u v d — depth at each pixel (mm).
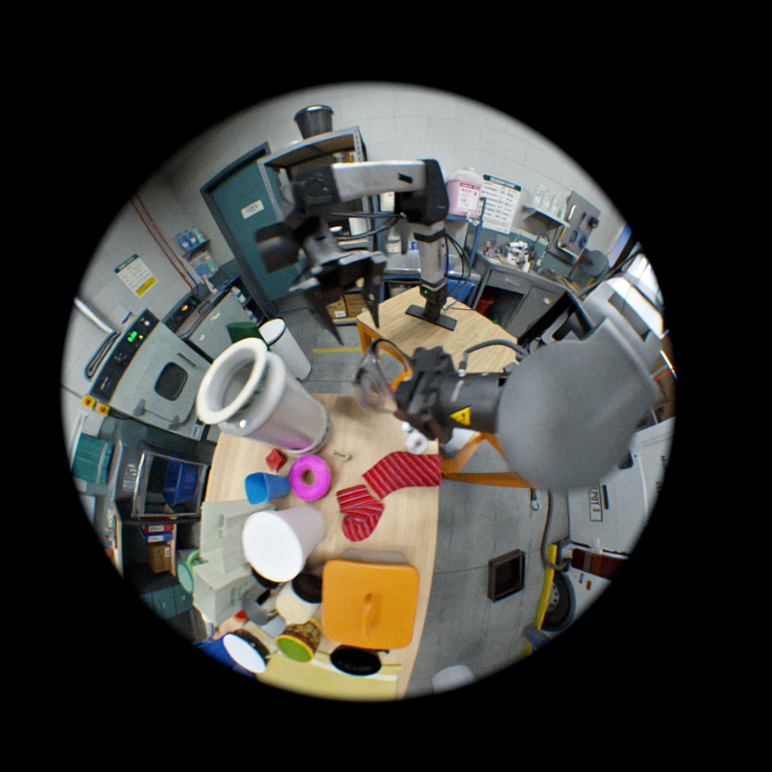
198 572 100
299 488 290
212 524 176
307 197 108
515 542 633
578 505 504
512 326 1284
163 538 442
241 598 127
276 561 146
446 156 423
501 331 480
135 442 563
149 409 502
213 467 352
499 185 484
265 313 2092
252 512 230
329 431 368
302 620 116
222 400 188
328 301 236
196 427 905
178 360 719
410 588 143
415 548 236
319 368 1586
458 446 864
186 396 804
